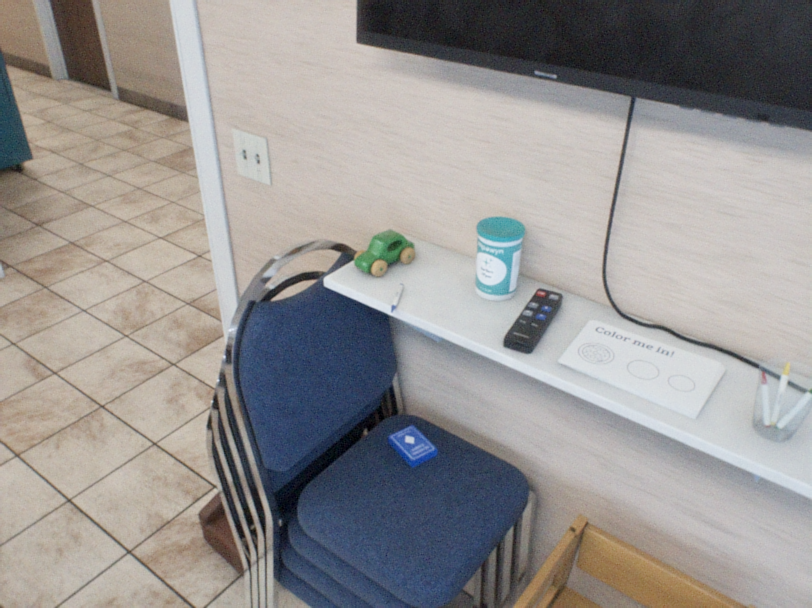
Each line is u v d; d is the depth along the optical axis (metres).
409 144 1.379
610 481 1.435
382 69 1.341
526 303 1.262
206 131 1.741
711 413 1.018
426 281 1.324
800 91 0.835
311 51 1.432
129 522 2.265
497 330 1.191
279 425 1.359
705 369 1.091
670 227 1.124
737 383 1.076
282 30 1.456
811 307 1.043
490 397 1.545
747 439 0.974
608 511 1.474
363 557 1.323
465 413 1.618
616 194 1.128
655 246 1.154
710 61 0.883
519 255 1.237
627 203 1.152
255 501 1.457
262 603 1.661
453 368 1.578
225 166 1.775
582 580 1.618
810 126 0.843
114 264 3.665
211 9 1.560
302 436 1.413
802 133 0.952
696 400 1.029
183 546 2.189
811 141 0.950
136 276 3.566
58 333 3.141
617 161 1.131
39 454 2.515
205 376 2.892
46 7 6.247
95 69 6.258
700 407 1.017
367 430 1.822
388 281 1.323
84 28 6.088
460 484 1.454
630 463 1.383
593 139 1.140
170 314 3.274
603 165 1.149
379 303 1.265
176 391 2.812
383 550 1.320
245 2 1.487
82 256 3.732
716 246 1.092
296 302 1.348
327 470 1.492
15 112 4.506
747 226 1.050
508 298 1.270
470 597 1.918
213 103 1.697
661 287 1.179
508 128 1.228
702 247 1.106
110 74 5.950
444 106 1.290
